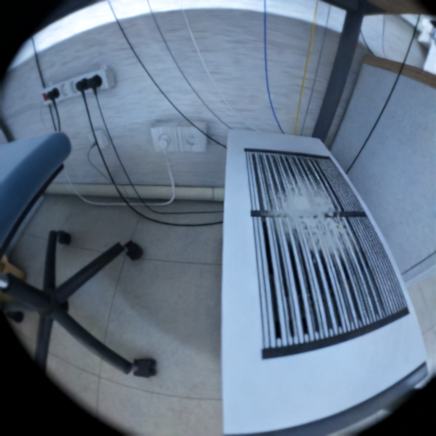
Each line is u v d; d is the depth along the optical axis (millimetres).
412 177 234
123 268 477
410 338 86
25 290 177
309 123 498
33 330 230
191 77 392
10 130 354
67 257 450
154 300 427
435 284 457
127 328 352
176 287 466
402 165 257
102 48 289
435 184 184
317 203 200
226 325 107
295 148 297
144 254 526
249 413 62
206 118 482
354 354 88
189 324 395
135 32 283
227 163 245
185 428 186
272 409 64
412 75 194
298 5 259
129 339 332
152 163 586
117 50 305
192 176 639
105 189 652
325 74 385
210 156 580
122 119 453
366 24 263
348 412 54
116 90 385
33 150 132
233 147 278
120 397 208
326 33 303
